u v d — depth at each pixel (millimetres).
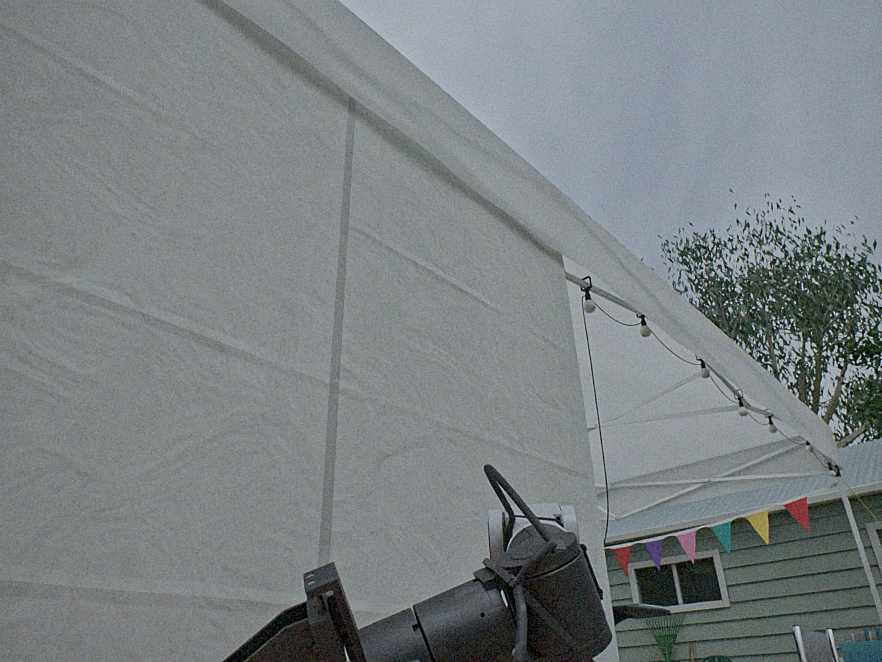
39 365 690
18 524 622
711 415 4069
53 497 654
